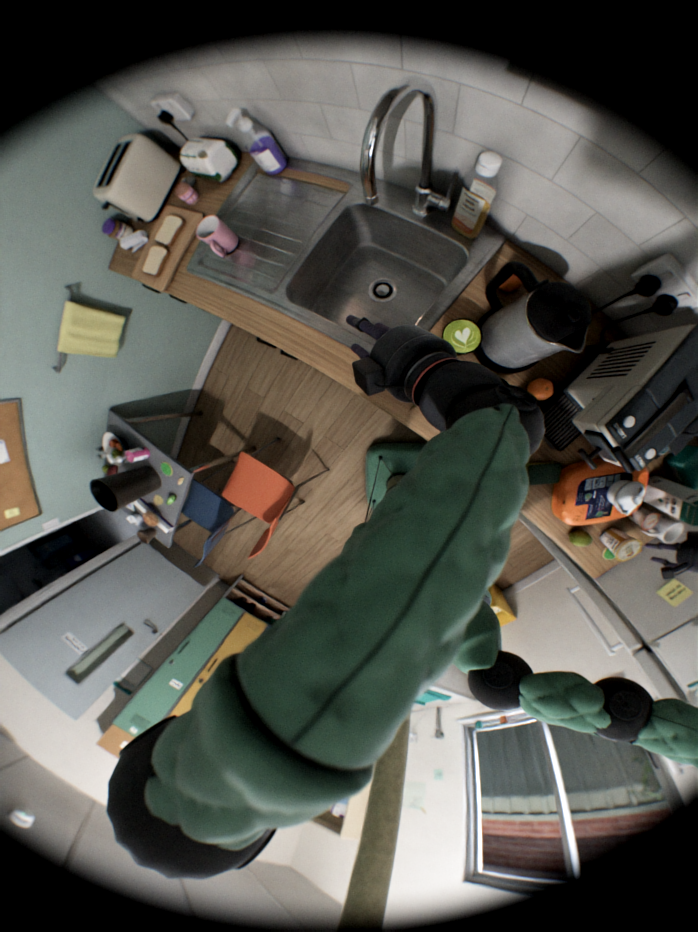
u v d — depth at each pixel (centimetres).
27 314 46.1
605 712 14.1
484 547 8.5
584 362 38.2
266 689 5.8
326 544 198.2
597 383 31.3
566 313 22.8
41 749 57.9
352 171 32.0
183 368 138.3
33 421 74.0
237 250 48.3
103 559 196.5
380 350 21.2
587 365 36.9
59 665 106.1
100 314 66.2
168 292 58.2
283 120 19.6
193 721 6.1
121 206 35.9
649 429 22.0
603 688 17.0
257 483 134.9
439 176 25.0
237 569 250.3
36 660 97.4
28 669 89.1
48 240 33.9
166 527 126.6
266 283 51.6
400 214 36.0
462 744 92.6
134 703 103.6
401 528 9.1
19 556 288.0
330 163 31.2
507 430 11.9
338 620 7.3
